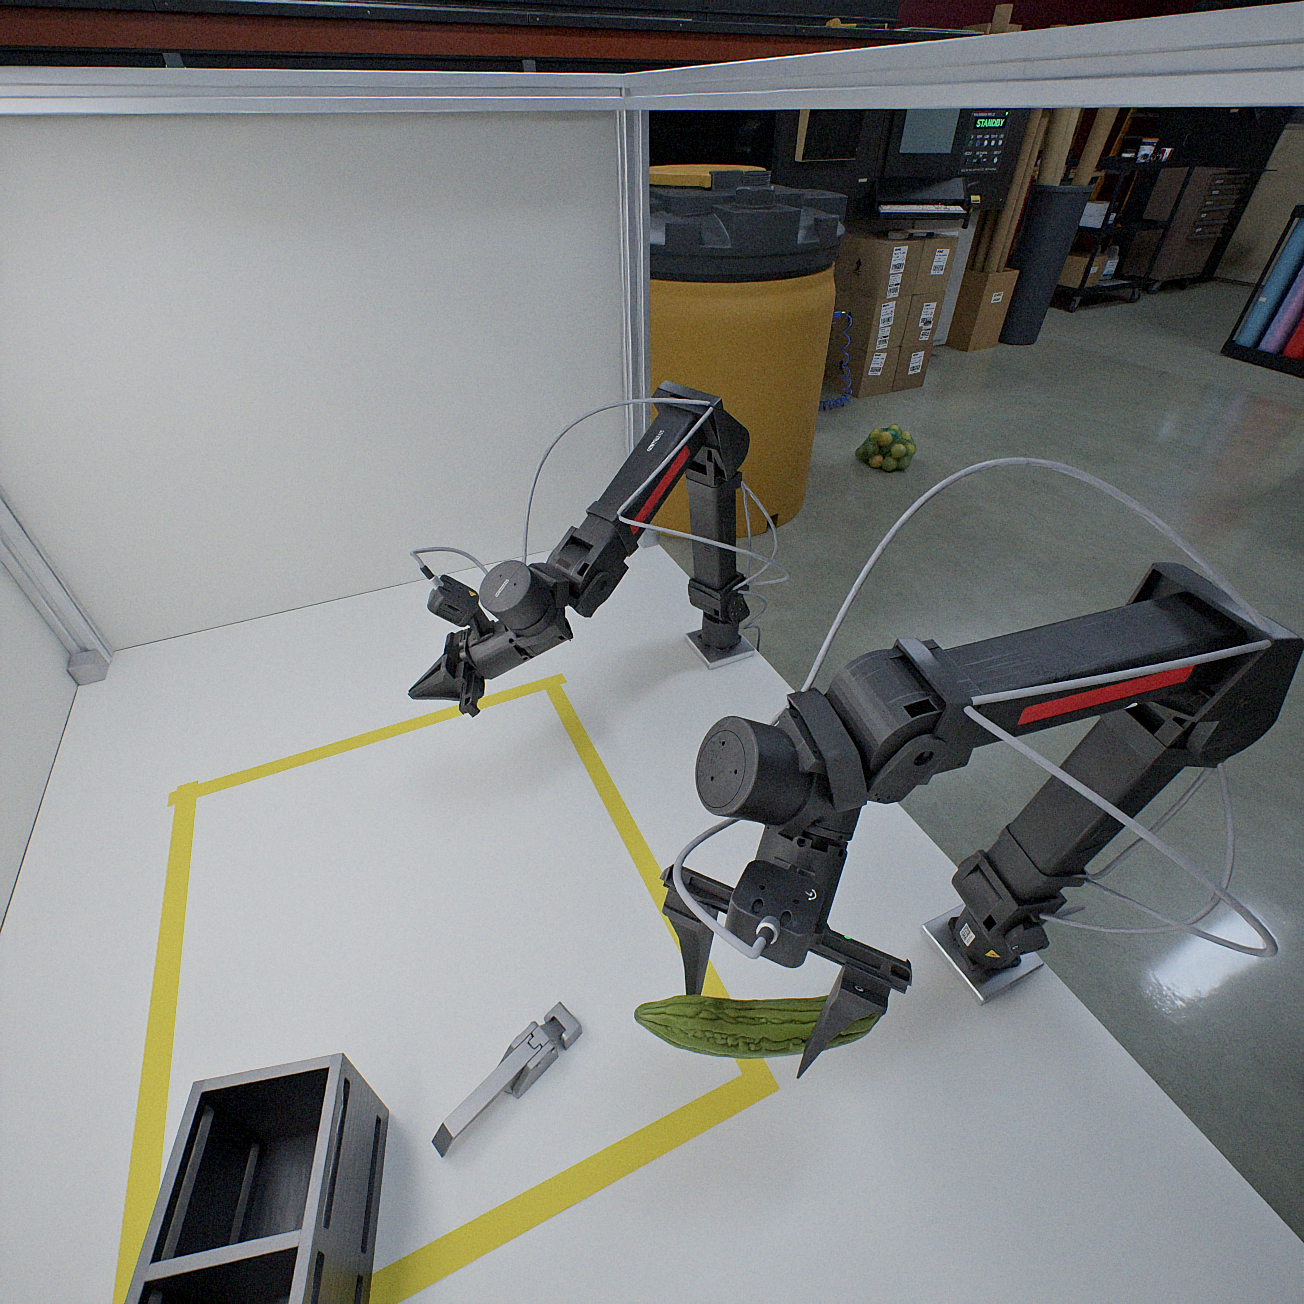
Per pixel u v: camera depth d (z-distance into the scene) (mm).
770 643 2273
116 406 930
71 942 726
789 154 3455
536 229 1023
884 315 3907
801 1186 558
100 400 918
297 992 683
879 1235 534
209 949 719
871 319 3901
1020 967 684
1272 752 1878
